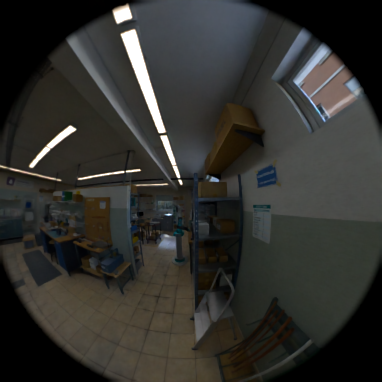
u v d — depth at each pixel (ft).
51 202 6.129
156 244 10.730
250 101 1.702
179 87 1.868
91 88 0.753
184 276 5.317
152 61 0.935
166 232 16.172
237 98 2.069
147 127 3.565
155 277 4.954
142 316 1.981
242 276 2.373
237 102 2.203
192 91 2.033
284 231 1.255
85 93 0.772
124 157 6.008
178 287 4.239
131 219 5.369
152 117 3.027
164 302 3.033
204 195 3.054
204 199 2.834
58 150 2.493
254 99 1.527
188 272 5.777
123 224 4.748
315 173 0.681
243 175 2.848
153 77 1.411
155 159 5.864
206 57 0.931
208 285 2.735
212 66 1.169
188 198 19.525
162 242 11.526
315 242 0.613
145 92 1.741
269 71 0.681
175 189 18.235
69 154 3.405
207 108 2.738
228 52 0.715
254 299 1.463
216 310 1.507
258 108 1.528
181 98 2.297
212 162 3.618
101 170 7.552
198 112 2.956
